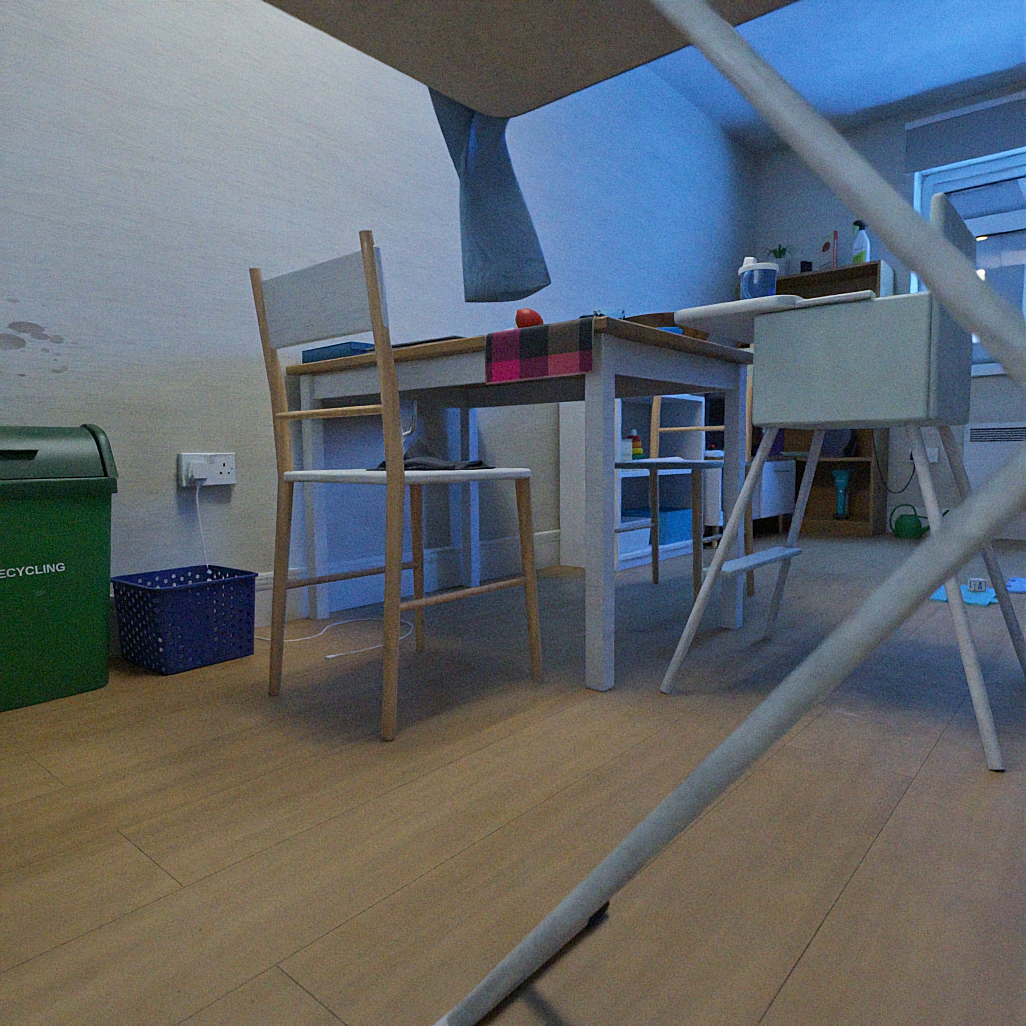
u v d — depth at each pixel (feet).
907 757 3.661
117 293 5.592
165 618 5.094
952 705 4.396
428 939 2.326
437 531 8.349
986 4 9.788
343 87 7.071
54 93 5.200
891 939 2.301
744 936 2.324
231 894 2.575
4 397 5.062
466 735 4.011
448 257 8.265
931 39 10.618
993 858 2.749
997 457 12.231
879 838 2.901
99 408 5.535
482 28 1.885
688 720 4.199
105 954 2.269
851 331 4.069
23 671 4.509
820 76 11.648
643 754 3.734
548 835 2.952
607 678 4.745
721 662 5.345
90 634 4.788
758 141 14.083
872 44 10.738
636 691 4.718
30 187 5.117
